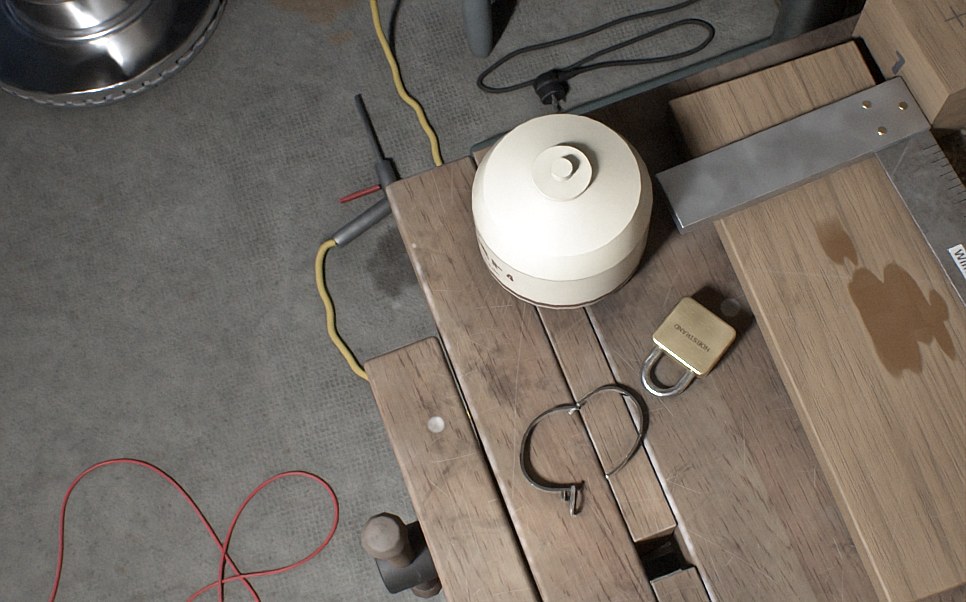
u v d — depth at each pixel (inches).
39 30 72.87
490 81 72.06
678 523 28.76
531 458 29.40
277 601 62.72
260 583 63.07
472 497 29.16
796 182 30.10
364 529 32.58
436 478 29.36
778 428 29.31
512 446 29.52
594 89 71.51
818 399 28.69
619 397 29.79
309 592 62.78
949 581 27.17
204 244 69.58
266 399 66.33
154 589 63.26
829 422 28.50
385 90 72.24
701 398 29.66
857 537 27.81
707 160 30.37
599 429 29.55
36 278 69.44
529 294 29.87
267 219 69.88
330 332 67.02
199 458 65.44
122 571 63.66
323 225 69.57
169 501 64.75
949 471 27.97
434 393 30.07
